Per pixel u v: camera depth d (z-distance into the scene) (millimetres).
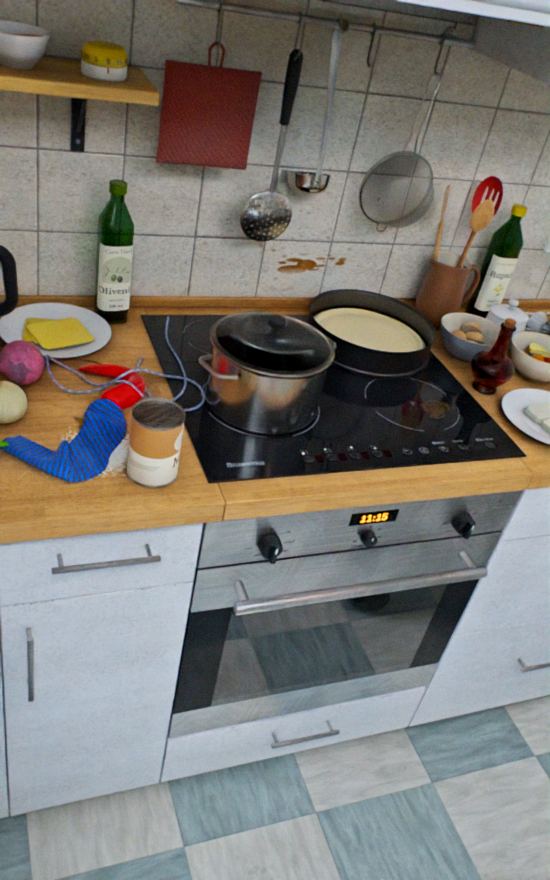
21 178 1337
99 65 1155
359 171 1539
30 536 1036
